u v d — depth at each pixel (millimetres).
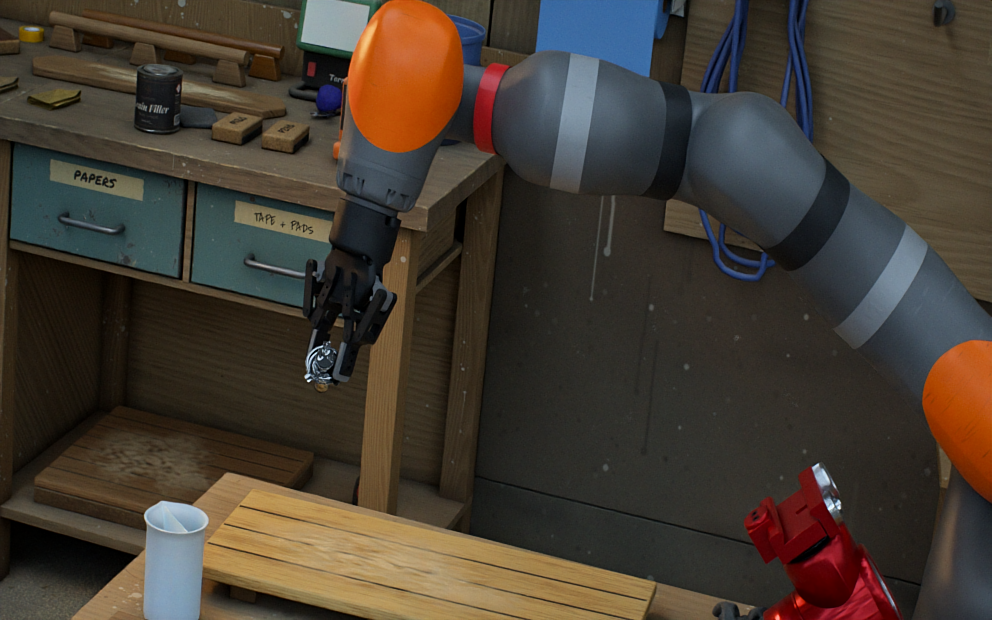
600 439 4635
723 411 4542
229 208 4052
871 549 4515
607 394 4608
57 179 4144
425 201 3926
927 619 2567
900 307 2457
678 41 4393
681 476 4601
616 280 4546
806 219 2417
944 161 4269
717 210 2461
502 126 2514
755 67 4338
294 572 2746
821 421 4485
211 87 4388
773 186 2403
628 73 2501
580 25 4266
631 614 2754
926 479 4446
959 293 2469
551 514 4707
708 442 4567
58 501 4383
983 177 4253
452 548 2865
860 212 2450
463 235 4525
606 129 2449
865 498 4494
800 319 4449
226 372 4807
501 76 2549
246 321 4764
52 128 4078
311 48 4474
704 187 2451
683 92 2531
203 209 4068
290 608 2746
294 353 4748
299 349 4742
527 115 2463
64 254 4188
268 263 4053
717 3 4331
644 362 4568
